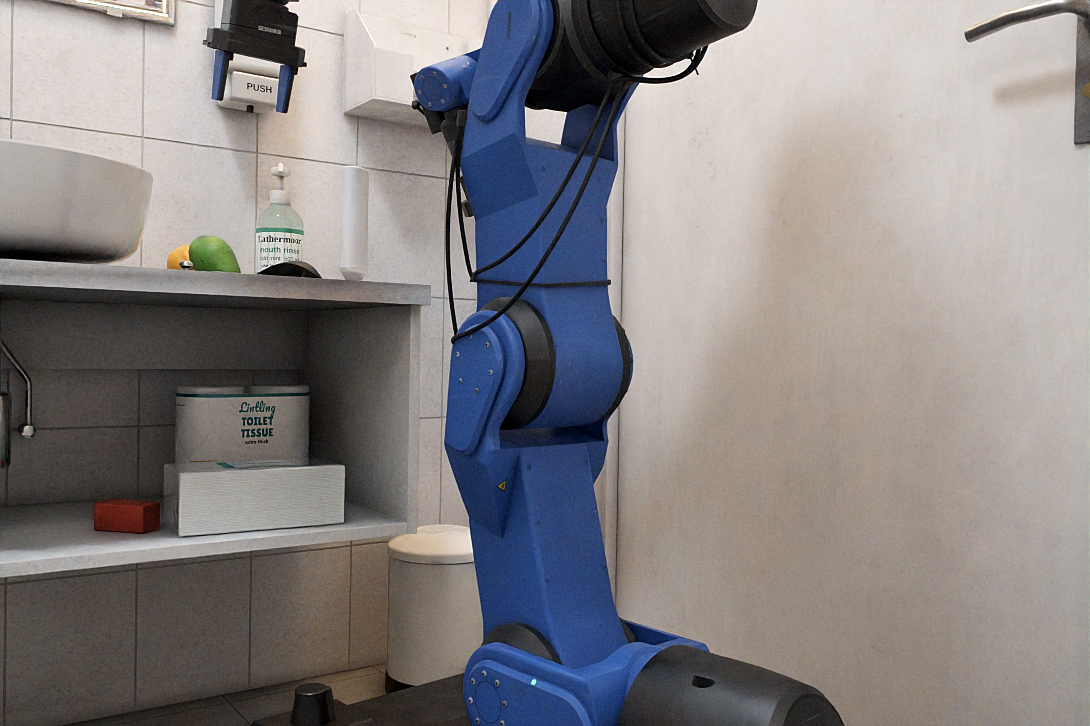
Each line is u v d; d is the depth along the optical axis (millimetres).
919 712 1283
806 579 1441
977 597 1217
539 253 994
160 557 1239
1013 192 1182
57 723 1582
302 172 1803
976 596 1218
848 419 1381
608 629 1025
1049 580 1142
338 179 1844
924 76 1285
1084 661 1109
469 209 1482
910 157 1301
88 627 1606
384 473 1509
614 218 1788
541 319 983
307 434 1609
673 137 1691
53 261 1257
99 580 1614
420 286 1414
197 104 1689
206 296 1293
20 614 1547
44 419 1561
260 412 1541
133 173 1243
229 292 1252
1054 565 1138
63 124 1567
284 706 1688
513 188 1014
